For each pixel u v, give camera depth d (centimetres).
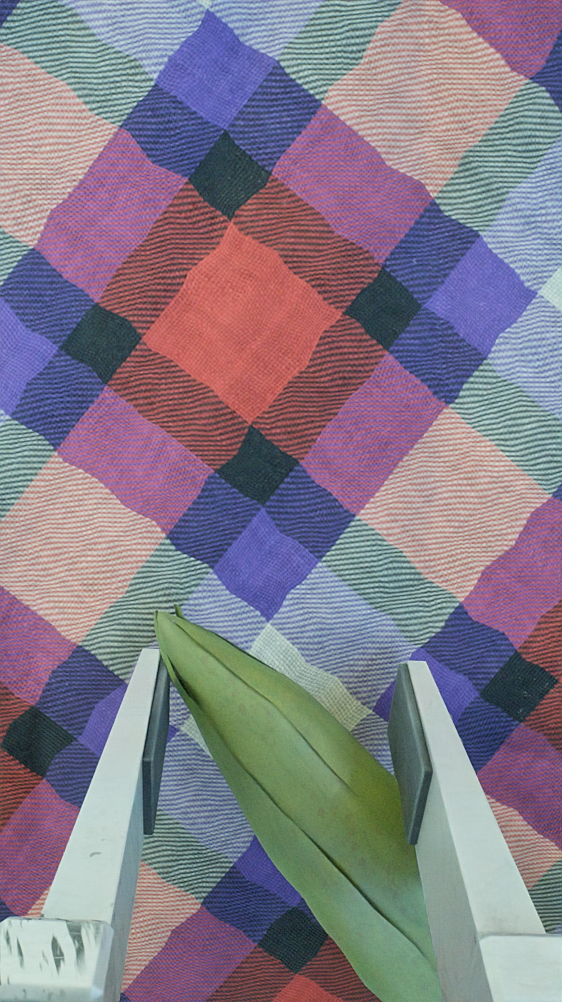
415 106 17.3
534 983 10.9
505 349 18.1
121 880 12.8
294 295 17.8
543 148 17.5
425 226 17.7
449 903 13.6
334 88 17.2
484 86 17.3
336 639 19.0
